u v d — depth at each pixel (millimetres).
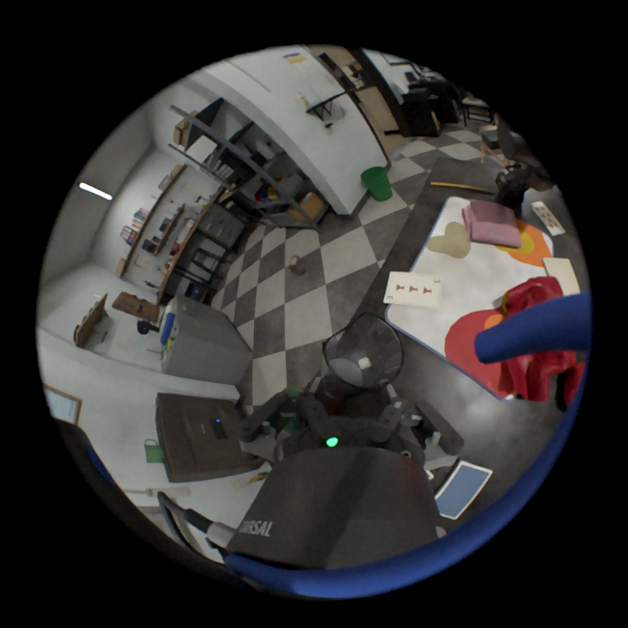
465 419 172
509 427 123
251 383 1571
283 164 1274
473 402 173
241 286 2257
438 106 811
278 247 2021
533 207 127
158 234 2098
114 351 915
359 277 1247
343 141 973
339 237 1488
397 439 83
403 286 283
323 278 1444
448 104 683
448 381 206
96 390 537
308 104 644
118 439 459
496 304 182
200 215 2064
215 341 1328
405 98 789
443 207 268
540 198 106
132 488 298
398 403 121
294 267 1527
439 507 126
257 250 2337
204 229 2181
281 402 127
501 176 118
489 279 195
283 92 504
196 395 1189
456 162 262
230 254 2999
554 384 86
